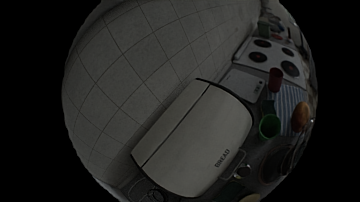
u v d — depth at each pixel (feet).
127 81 0.840
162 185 0.607
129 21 0.625
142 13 0.669
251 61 1.942
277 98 1.217
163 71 1.092
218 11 1.347
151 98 1.091
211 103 0.975
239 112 0.947
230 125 0.888
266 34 2.330
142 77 0.941
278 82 1.122
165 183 0.621
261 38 2.470
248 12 2.362
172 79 1.215
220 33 1.575
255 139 1.037
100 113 0.692
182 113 0.980
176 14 0.915
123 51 0.715
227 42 1.822
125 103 0.883
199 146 0.792
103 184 0.490
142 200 0.729
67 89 0.305
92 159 0.561
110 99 0.753
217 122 0.884
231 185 0.706
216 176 0.781
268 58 1.814
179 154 0.762
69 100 0.347
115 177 0.857
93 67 0.543
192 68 1.387
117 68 0.728
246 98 1.408
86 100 0.549
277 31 2.607
